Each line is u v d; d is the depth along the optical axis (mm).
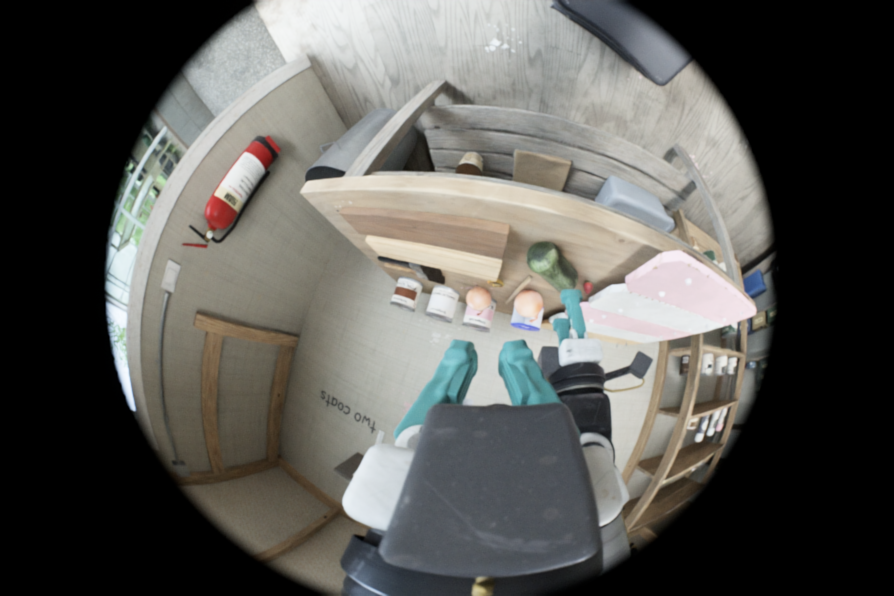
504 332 864
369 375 897
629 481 373
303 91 555
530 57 385
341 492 649
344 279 1112
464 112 562
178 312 299
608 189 558
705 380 394
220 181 361
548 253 269
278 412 810
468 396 794
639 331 433
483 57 448
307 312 1086
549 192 319
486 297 586
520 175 751
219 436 365
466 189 262
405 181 290
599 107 449
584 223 220
